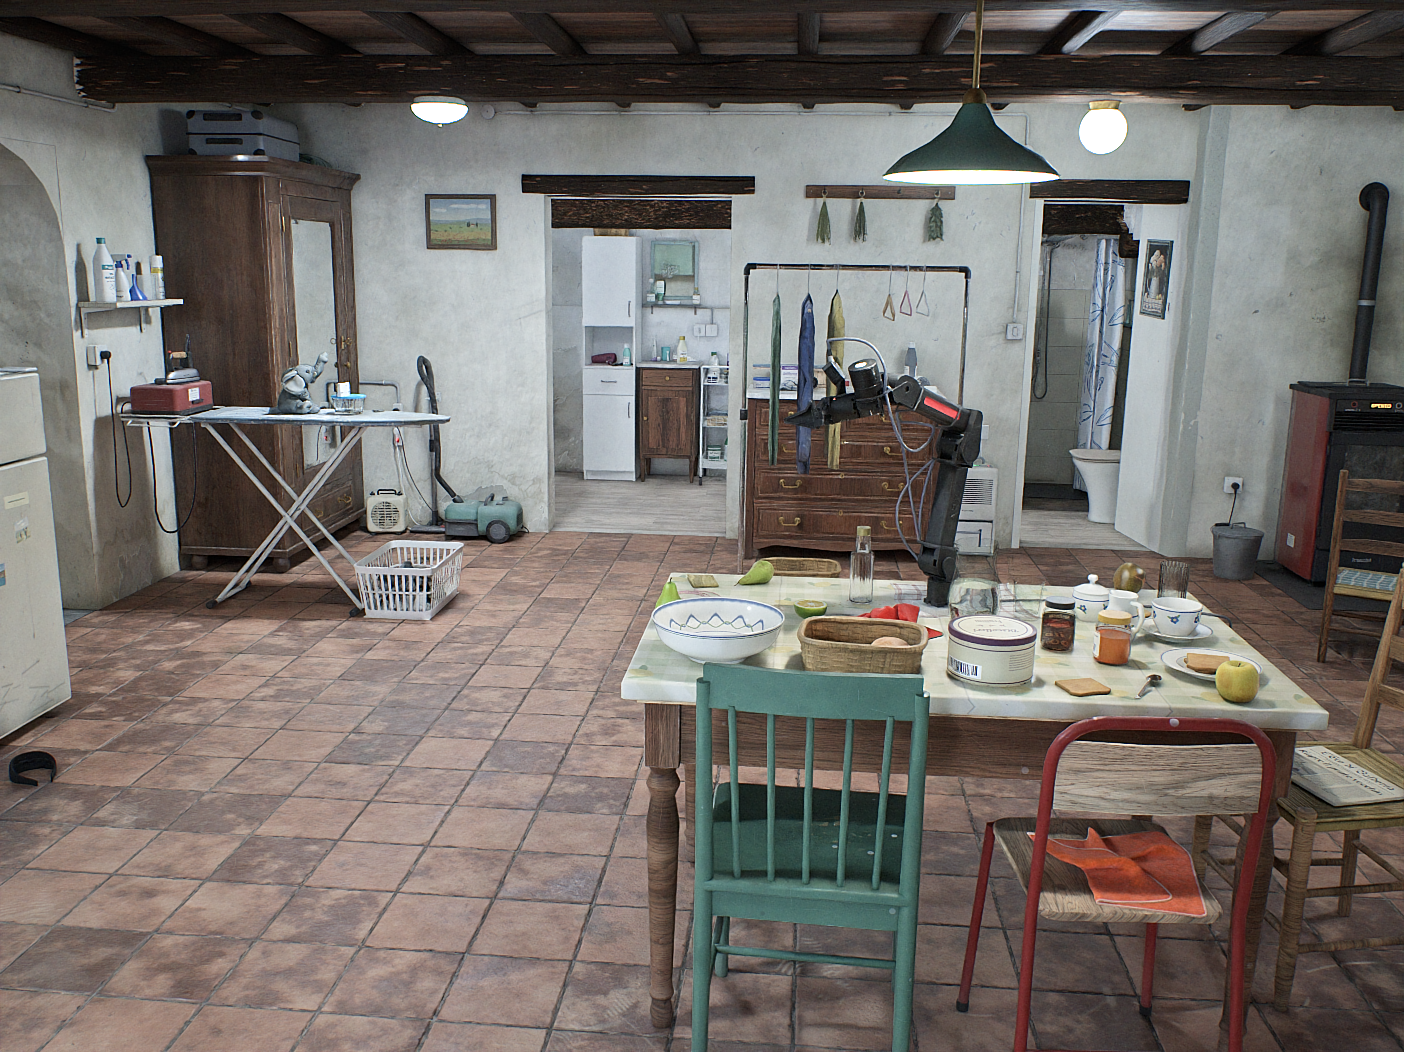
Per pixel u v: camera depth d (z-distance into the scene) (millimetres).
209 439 5921
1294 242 6289
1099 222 7630
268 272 5717
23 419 3875
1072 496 8319
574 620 5339
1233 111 6182
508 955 2747
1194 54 4660
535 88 4914
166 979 2629
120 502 5377
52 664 4070
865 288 6615
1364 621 5485
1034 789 3664
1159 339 6756
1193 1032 2496
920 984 2655
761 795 2536
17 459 3856
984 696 2235
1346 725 4216
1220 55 4655
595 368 8968
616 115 6541
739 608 2548
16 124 4710
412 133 6658
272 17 4411
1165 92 4711
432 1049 2410
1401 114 6111
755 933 2850
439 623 5264
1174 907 2104
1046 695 2245
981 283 6554
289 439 5995
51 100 4925
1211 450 6553
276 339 5813
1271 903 3014
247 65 4999
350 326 6748
